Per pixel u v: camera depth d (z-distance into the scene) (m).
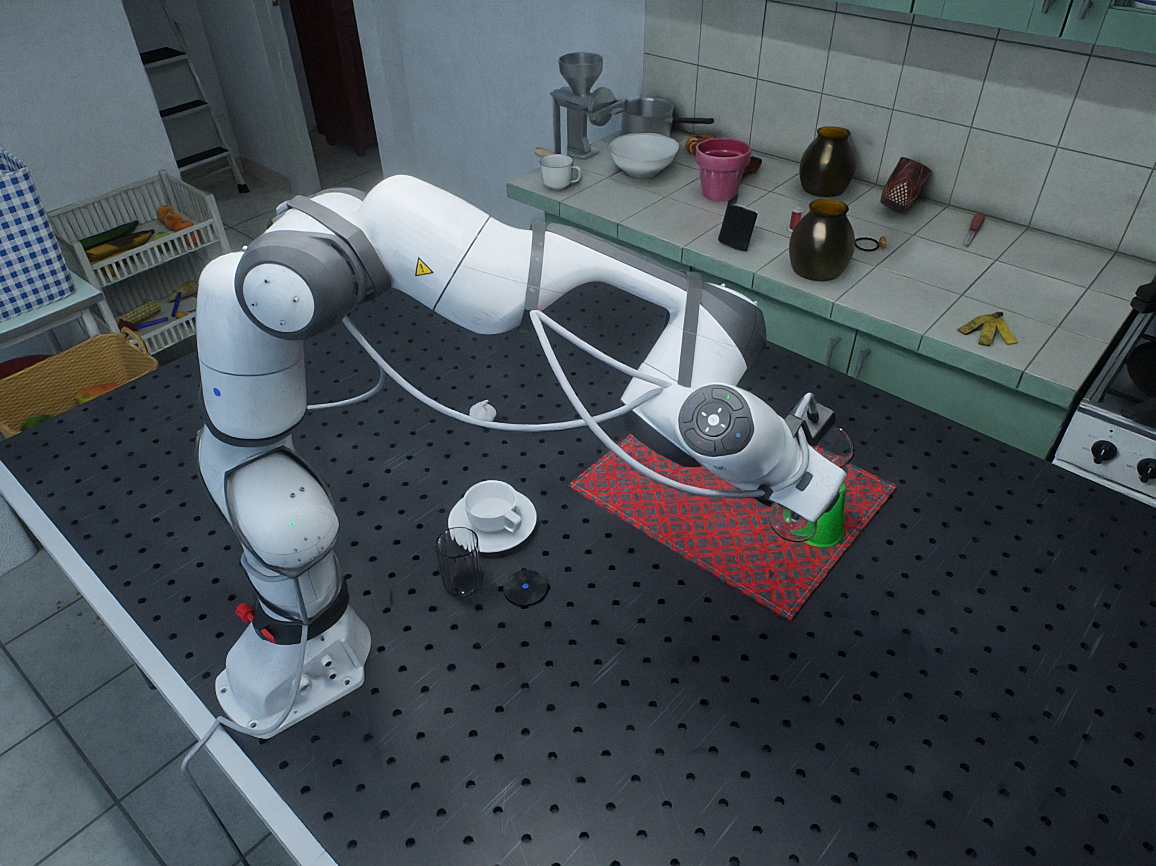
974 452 1.551
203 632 1.275
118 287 2.826
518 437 1.610
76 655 2.224
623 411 0.841
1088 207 1.938
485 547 1.375
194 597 1.327
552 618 1.282
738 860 1.007
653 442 0.851
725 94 2.416
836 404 1.667
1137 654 1.212
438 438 1.612
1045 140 1.927
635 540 1.401
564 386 0.770
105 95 2.550
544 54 2.803
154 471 1.557
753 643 1.240
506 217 3.361
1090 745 1.107
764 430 0.778
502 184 3.276
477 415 1.612
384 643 1.253
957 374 1.743
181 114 4.009
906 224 2.074
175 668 1.227
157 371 1.801
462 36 3.014
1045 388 1.587
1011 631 1.247
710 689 1.182
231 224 4.161
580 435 1.611
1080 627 1.249
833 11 2.098
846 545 1.377
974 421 1.772
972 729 1.127
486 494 1.435
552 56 2.784
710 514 1.437
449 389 1.731
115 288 2.791
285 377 0.907
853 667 1.205
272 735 1.139
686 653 1.229
